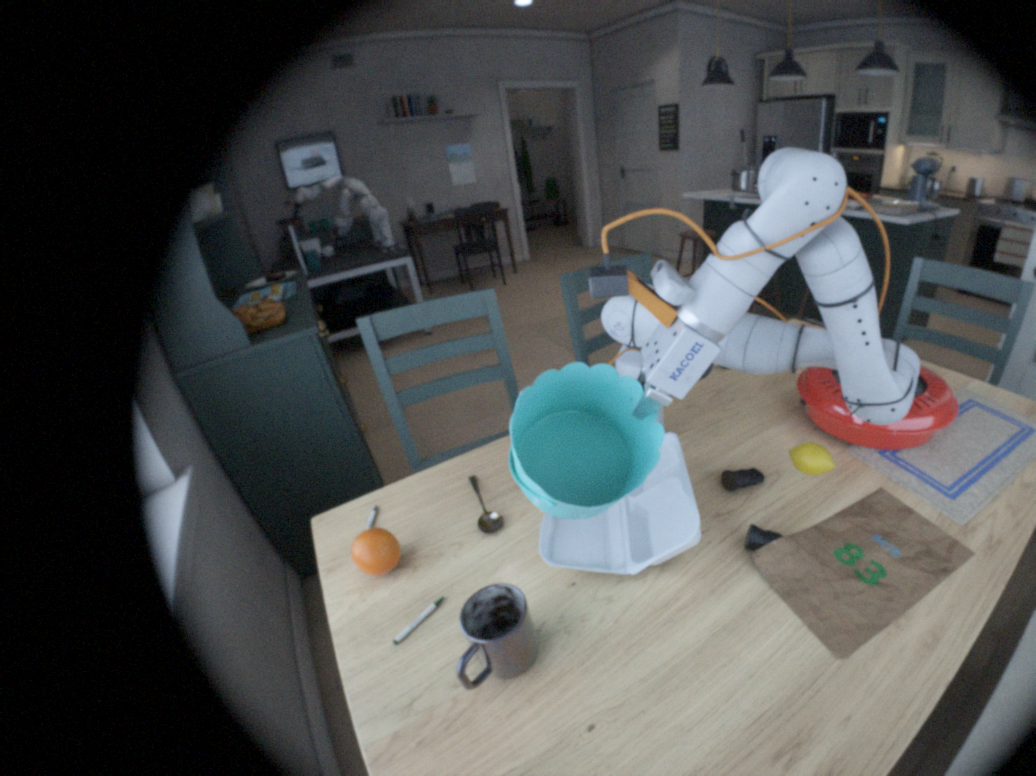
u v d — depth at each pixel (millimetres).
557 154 8289
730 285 463
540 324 3757
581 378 586
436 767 437
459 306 1316
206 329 1087
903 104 4013
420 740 461
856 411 610
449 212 5033
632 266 1628
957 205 3839
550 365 3054
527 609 510
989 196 3982
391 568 655
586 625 589
